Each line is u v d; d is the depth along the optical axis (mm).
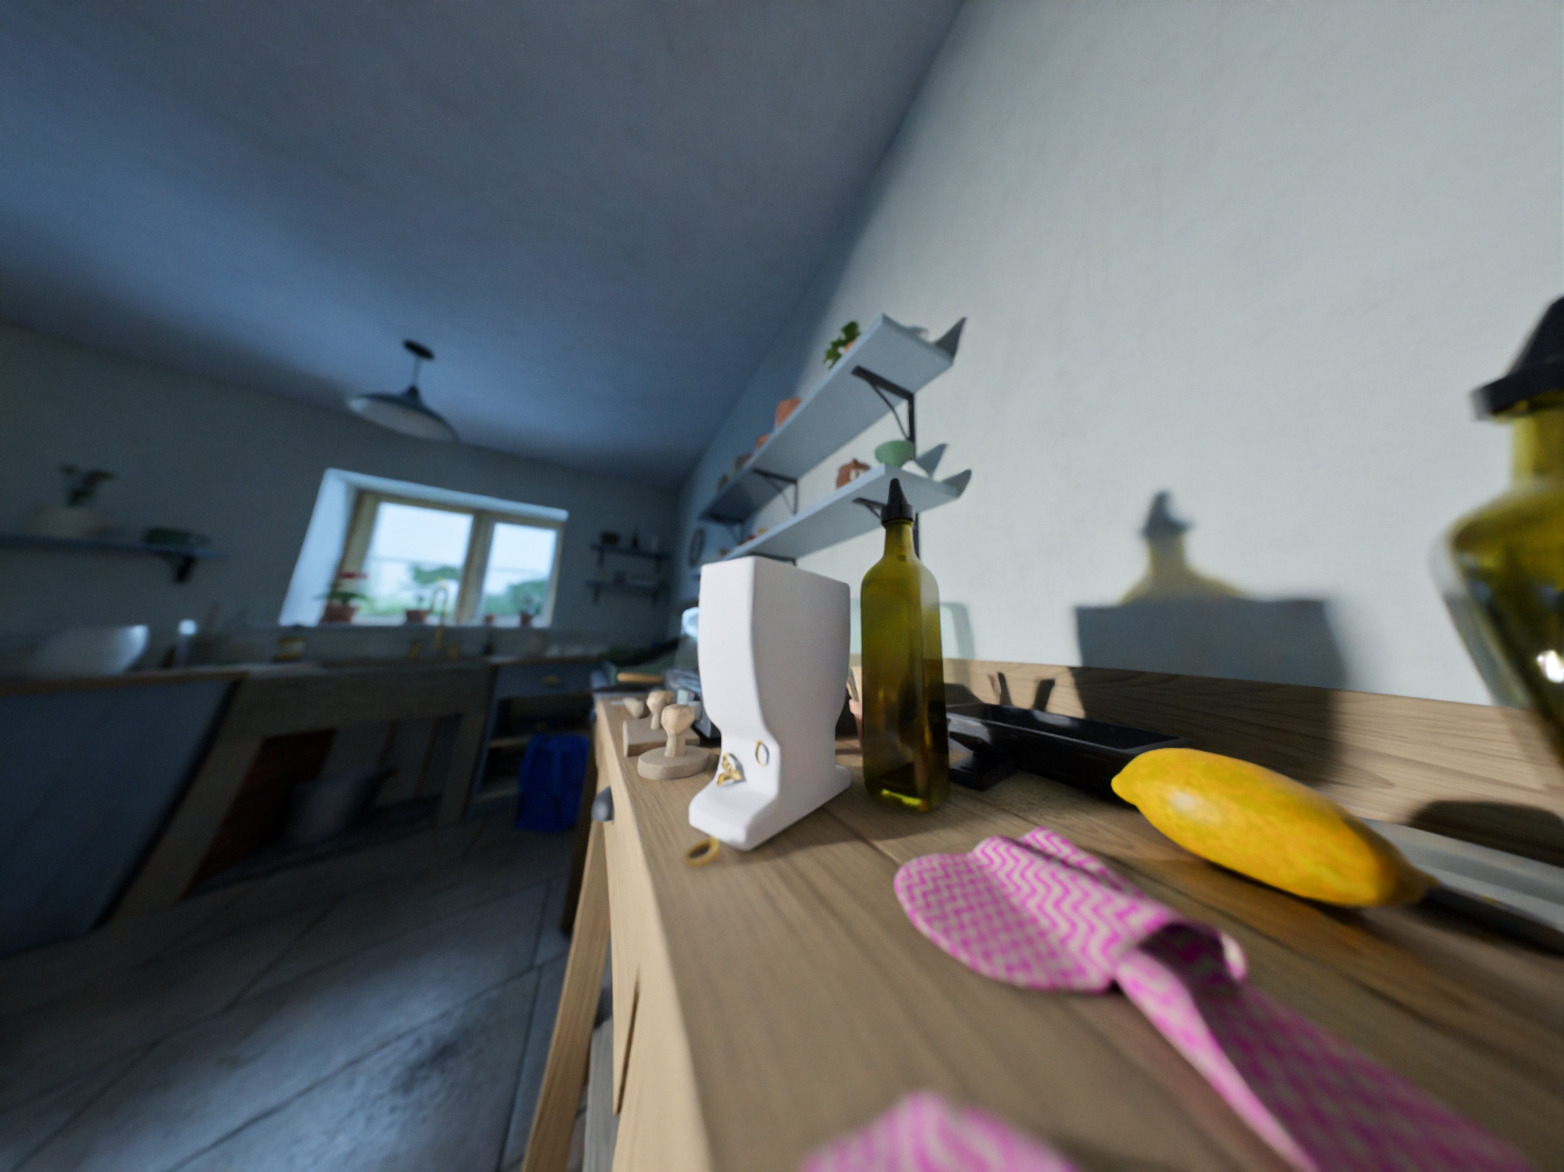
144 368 2359
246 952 1515
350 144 1291
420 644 2579
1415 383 404
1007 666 631
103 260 1828
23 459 2194
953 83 960
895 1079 137
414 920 1514
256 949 1518
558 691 2421
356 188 1388
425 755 2535
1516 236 395
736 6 975
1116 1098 143
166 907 1827
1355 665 401
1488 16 436
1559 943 269
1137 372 553
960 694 701
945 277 886
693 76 1058
